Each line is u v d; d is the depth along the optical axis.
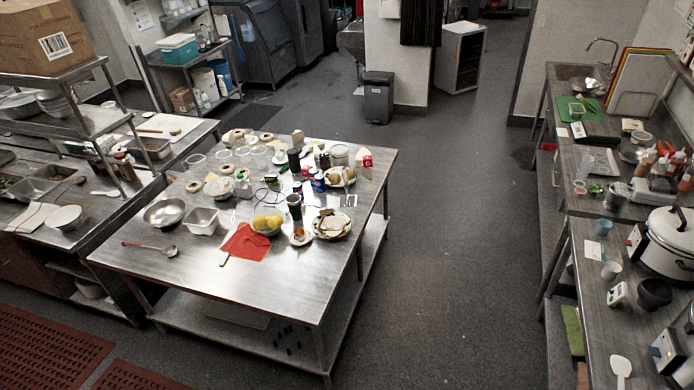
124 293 2.460
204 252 2.038
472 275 2.881
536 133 4.453
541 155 3.634
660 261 1.635
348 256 1.959
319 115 5.122
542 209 3.036
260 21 5.261
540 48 3.991
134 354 2.518
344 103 5.373
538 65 4.099
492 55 6.568
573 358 2.076
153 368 2.434
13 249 2.392
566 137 2.672
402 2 4.105
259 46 5.386
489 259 2.995
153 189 2.551
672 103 2.713
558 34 3.858
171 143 2.915
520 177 3.805
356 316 2.657
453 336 2.498
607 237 1.909
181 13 4.704
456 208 3.491
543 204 3.082
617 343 1.471
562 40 3.879
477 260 2.994
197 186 2.470
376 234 2.946
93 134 2.091
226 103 5.598
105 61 2.081
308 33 6.069
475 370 2.314
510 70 5.997
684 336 1.264
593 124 2.665
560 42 3.896
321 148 2.811
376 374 2.329
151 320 2.721
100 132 2.122
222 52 5.651
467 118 4.831
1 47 1.861
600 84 3.132
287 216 2.232
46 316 2.794
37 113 2.337
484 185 3.735
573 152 2.476
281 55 5.734
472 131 4.568
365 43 4.572
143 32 4.352
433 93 5.474
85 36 2.008
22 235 2.167
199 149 4.589
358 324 2.607
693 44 2.229
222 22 5.311
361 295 2.690
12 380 2.415
